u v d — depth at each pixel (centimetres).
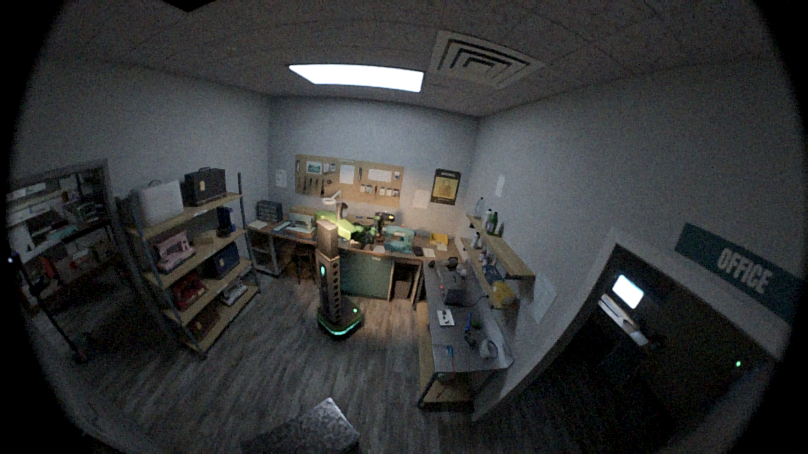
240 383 109.5
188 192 125.6
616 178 62.8
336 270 176.2
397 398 142.6
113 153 50.5
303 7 54.6
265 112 241.1
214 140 160.8
